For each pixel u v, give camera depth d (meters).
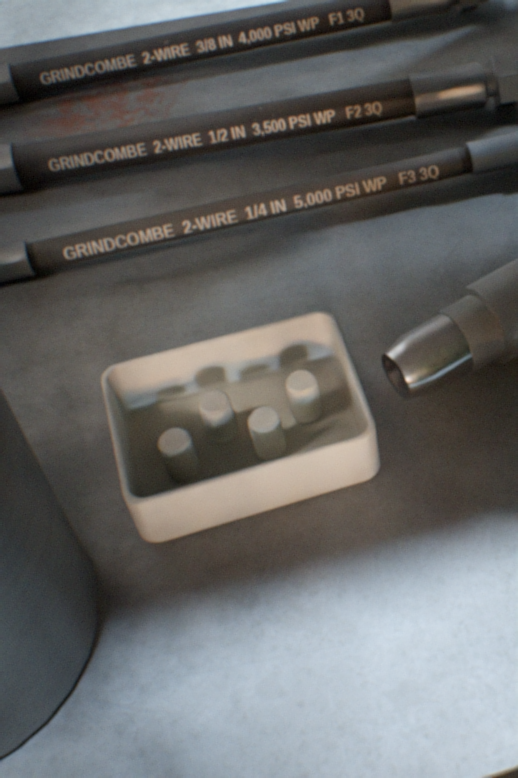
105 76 0.724
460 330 0.562
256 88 0.733
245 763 0.463
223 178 0.680
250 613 0.505
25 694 0.450
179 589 0.512
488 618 0.505
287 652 0.493
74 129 0.706
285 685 0.484
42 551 0.437
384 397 0.580
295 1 0.794
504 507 0.540
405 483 0.548
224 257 0.640
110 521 0.533
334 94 0.689
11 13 1.389
